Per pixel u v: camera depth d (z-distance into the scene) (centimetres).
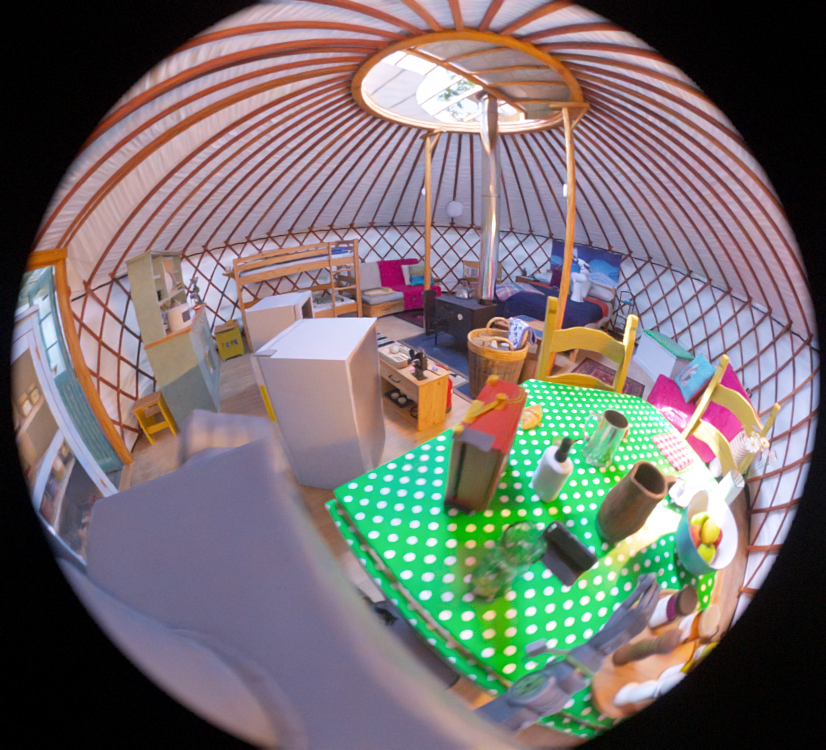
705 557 17.1
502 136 200.7
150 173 61.4
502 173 279.0
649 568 27.8
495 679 19.1
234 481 10.1
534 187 284.5
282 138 142.8
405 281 456.3
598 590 28.8
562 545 38.2
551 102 115.3
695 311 196.3
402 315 414.5
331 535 111.0
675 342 231.3
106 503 5.5
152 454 132.3
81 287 59.9
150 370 178.6
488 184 194.8
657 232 191.2
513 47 45.3
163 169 68.5
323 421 107.1
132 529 5.4
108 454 93.8
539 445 67.8
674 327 242.8
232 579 5.9
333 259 323.2
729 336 132.4
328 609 5.8
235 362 278.9
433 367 172.5
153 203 87.7
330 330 117.2
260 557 7.1
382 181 316.7
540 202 317.4
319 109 123.9
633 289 315.4
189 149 72.7
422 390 165.6
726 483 26.5
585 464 59.5
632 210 197.4
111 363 112.8
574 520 45.3
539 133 169.2
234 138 97.7
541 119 146.6
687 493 39.4
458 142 229.9
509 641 24.6
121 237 79.3
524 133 178.5
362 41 46.2
